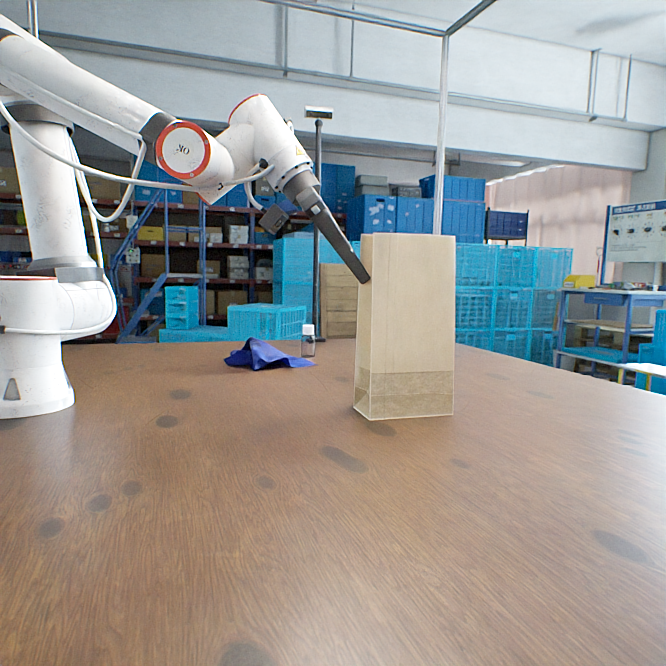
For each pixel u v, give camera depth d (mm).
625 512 519
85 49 3926
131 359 1286
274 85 4427
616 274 6398
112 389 974
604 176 6508
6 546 429
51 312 822
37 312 797
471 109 5041
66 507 500
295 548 437
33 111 875
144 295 6681
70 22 3713
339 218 7923
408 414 834
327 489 556
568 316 7382
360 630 340
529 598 378
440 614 358
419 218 6085
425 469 619
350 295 5314
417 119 4878
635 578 406
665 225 4266
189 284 7382
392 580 395
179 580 389
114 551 426
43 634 329
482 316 5369
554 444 722
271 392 982
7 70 726
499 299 5403
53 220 908
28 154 890
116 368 1171
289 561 418
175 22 3926
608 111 5289
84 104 740
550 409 910
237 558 420
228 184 821
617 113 5328
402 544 448
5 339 777
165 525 470
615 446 720
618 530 482
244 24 4083
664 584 399
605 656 322
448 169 10339
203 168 729
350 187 7375
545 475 610
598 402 969
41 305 802
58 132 914
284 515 495
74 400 889
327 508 512
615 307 6611
